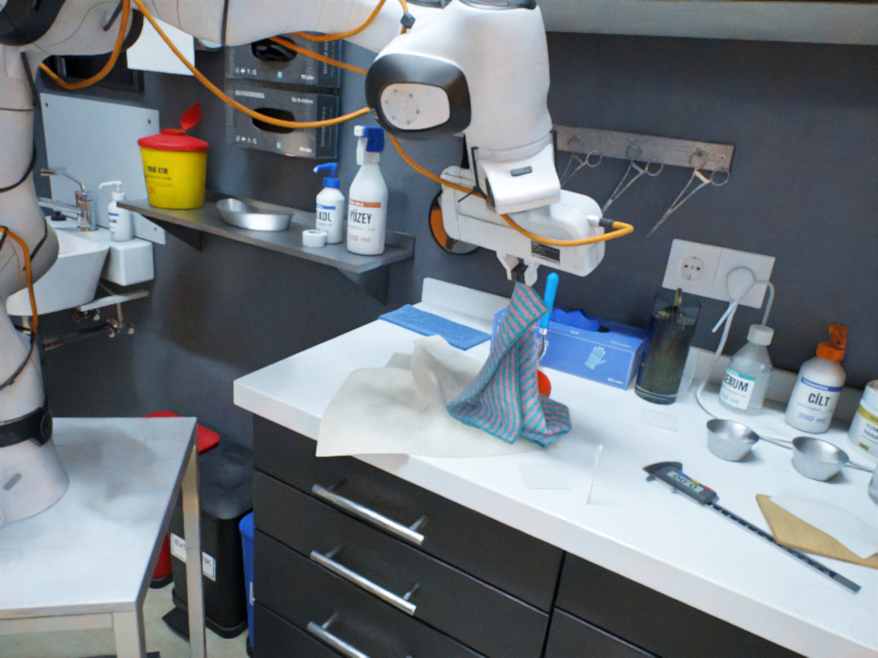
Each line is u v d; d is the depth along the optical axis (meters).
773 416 0.926
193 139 1.413
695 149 0.950
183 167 1.385
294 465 0.876
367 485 0.811
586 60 1.012
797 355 0.962
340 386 0.880
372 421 0.792
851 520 0.684
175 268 1.690
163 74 1.524
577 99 1.034
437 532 0.769
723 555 0.614
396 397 0.862
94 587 0.720
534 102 0.580
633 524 0.647
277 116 1.325
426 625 0.822
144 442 1.008
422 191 1.231
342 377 0.908
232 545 1.421
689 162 0.943
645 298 1.060
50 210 1.933
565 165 1.072
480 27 0.536
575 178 1.069
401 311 1.193
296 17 0.658
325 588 0.910
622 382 0.959
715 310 1.007
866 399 0.833
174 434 1.039
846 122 0.858
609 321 1.060
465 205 0.716
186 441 1.023
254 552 0.979
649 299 1.057
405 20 0.603
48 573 0.732
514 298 0.755
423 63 0.567
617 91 0.999
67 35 0.615
